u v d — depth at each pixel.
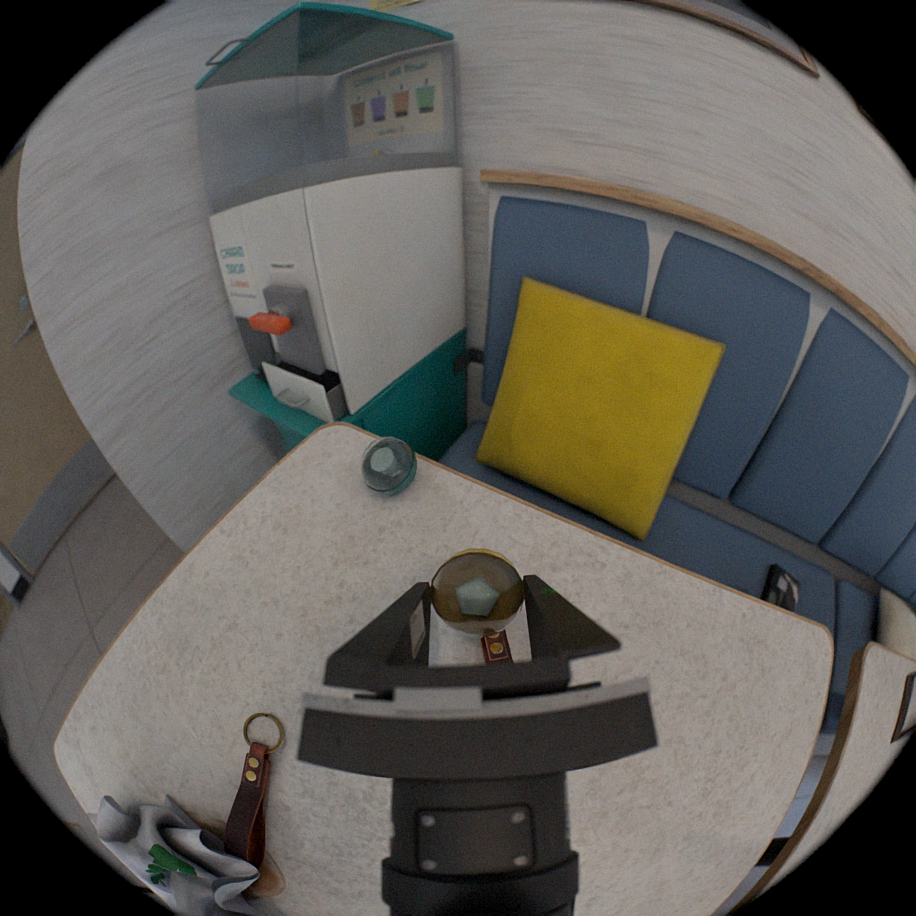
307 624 0.233
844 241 0.218
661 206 0.372
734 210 0.348
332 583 0.257
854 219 0.169
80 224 0.255
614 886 0.072
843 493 0.393
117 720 0.136
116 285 0.403
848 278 0.253
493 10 0.242
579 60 0.288
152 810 0.069
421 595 0.163
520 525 0.291
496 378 0.758
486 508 0.304
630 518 0.553
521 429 0.597
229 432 0.804
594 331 0.504
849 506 0.396
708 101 0.228
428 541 0.283
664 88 0.257
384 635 0.114
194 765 0.135
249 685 0.194
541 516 0.296
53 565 0.905
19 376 0.633
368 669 0.092
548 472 0.598
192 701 0.175
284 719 0.180
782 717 0.133
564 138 0.427
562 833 0.055
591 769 0.153
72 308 0.329
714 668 0.186
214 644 0.212
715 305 0.430
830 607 0.391
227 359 0.724
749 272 0.362
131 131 0.218
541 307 0.548
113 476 1.345
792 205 0.262
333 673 0.091
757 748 0.124
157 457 0.633
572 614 0.119
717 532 0.572
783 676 0.160
